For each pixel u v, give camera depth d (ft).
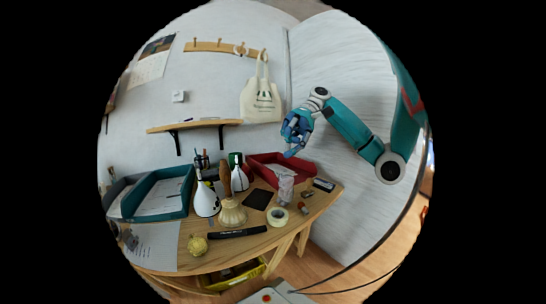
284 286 1.078
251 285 1.297
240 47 1.276
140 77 0.544
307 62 1.647
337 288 0.845
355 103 1.163
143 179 0.823
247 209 0.902
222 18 0.745
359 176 1.338
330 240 1.859
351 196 1.483
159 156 1.298
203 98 1.468
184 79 1.149
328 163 1.891
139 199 0.651
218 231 0.634
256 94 1.704
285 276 1.513
